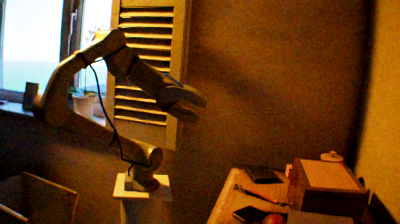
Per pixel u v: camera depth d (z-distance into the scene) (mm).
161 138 1123
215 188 1297
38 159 1547
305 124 1163
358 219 624
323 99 1131
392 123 743
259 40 1165
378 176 791
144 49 1116
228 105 1233
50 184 1352
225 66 1214
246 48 1182
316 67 1122
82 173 1473
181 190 1340
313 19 1099
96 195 1471
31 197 1416
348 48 1078
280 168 1212
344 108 1114
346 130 1122
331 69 1107
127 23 1106
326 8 1079
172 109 761
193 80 1256
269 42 1156
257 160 1233
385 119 802
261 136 1215
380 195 746
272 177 974
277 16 1133
